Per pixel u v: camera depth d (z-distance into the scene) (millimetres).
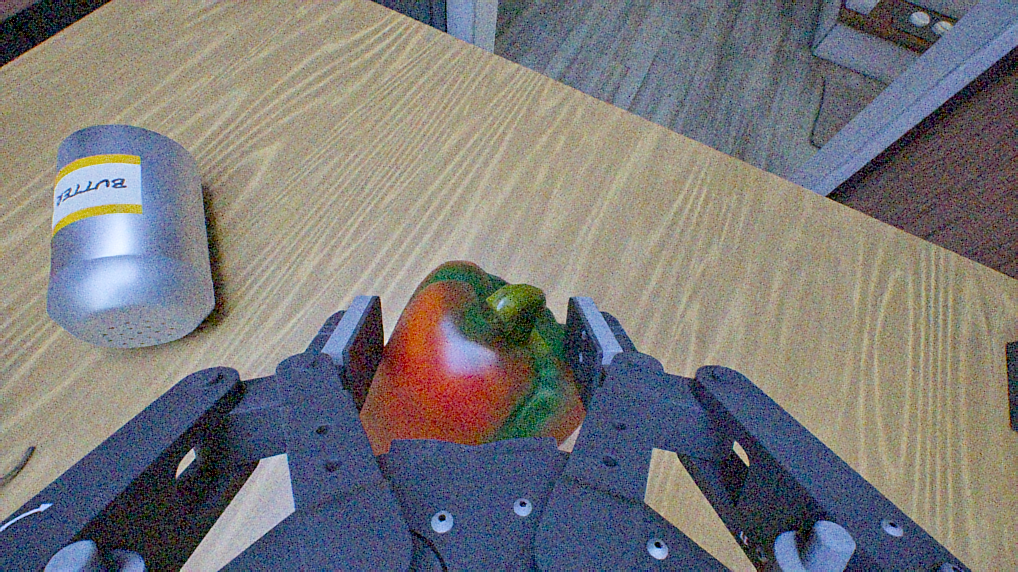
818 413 273
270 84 346
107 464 70
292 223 294
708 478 96
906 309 314
